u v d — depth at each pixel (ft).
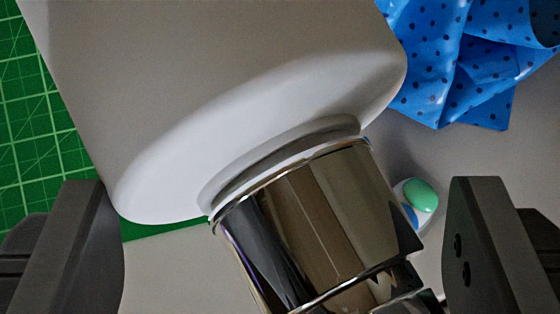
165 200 0.389
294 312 0.359
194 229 1.552
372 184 0.376
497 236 0.351
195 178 0.374
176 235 1.548
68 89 0.387
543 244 0.368
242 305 1.535
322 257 0.354
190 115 0.337
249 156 0.368
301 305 0.356
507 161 1.610
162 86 0.343
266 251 0.365
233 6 0.345
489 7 1.509
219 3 0.345
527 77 1.640
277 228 0.362
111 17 0.356
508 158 1.611
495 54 1.534
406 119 1.611
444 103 1.536
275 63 0.337
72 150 1.555
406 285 0.368
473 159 1.606
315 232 0.357
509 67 1.523
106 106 0.362
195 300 1.531
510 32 1.487
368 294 0.359
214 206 0.394
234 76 0.335
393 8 1.397
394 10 1.401
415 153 1.601
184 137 0.341
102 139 0.370
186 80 0.339
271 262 0.363
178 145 0.344
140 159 0.352
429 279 1.564
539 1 1.549
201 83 0.337
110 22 0.357
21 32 1.585
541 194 1.603
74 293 0.330
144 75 0.347
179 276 1.536
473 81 1.560
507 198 0.377
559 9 1.537
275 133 0.366
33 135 1.555
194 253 1.545
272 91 0.339
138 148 0.351
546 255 0.361
